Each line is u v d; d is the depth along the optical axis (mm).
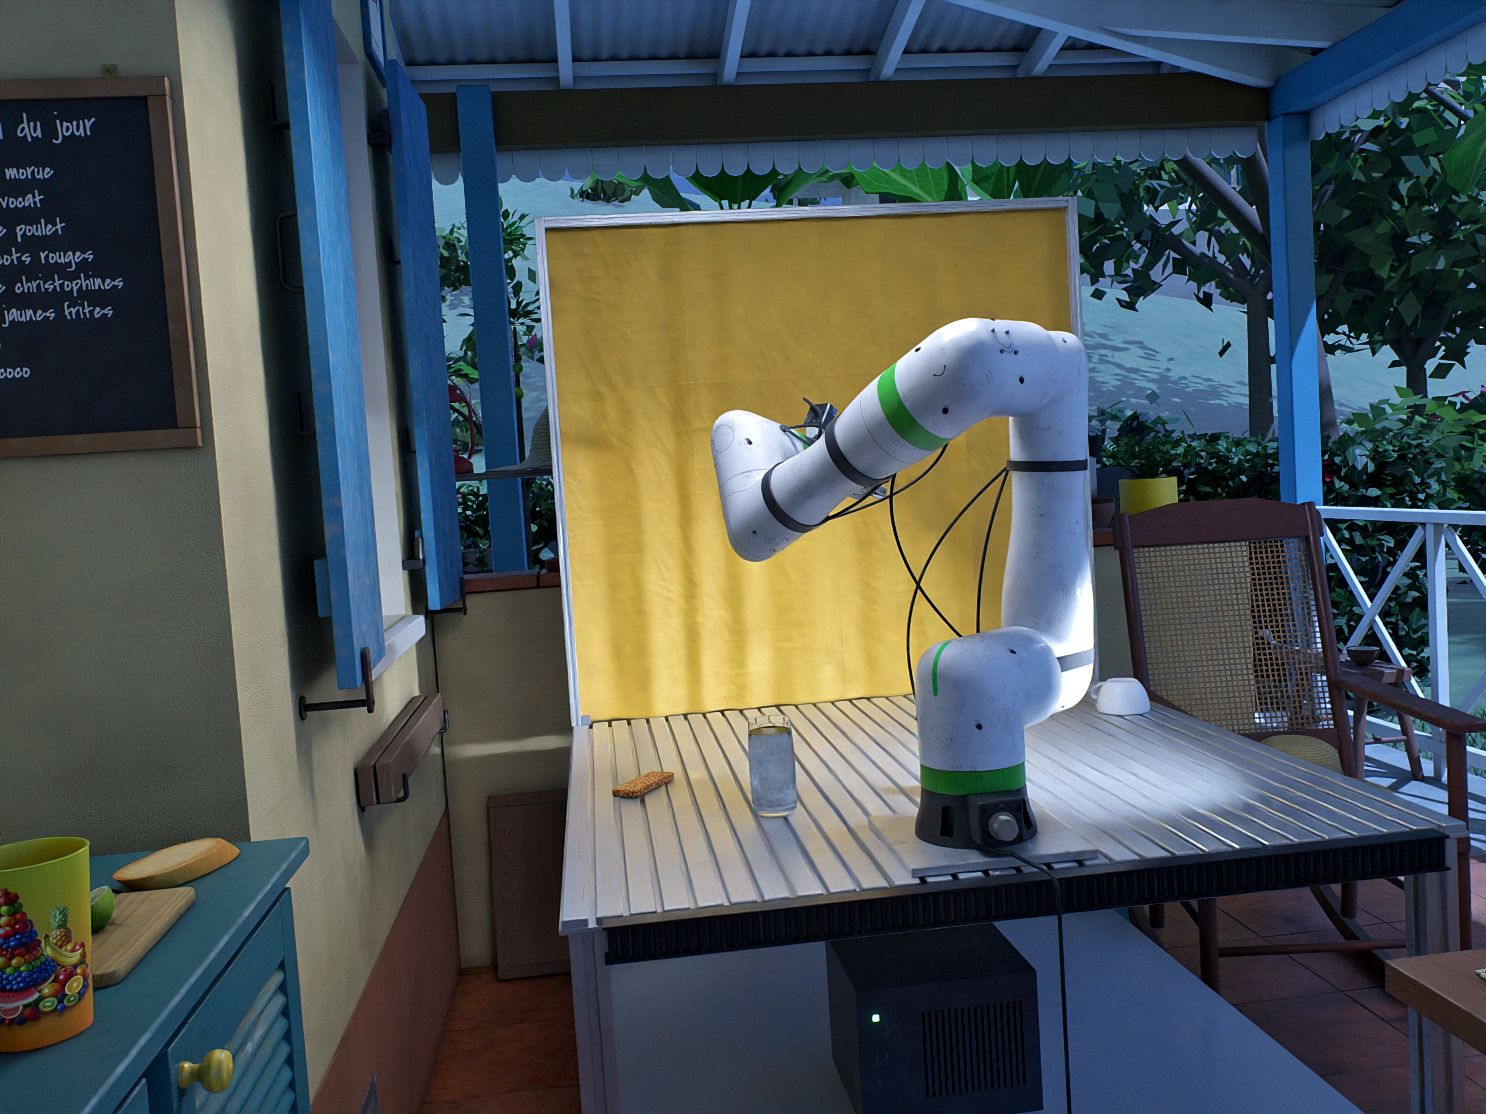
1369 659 4397
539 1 4347
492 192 4572
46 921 840
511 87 4811
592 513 2583
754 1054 2124
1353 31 4585
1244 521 3034
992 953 1941
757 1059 2105
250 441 1599
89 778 1449
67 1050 837
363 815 2141
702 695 2619
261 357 1684
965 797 1551
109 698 1447
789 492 1739
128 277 1418
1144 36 4590
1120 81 4947
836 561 2647
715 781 2025
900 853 1545
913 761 2071
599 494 2583
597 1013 1457
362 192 2697
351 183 2693
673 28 4618
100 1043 845
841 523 2648
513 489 4639
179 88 1422
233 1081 1064
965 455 2664
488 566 5617
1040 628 1669
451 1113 2462
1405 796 4179
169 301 1417
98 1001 918
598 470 2580
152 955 1006
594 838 1785
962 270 2645
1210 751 2009
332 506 1699
